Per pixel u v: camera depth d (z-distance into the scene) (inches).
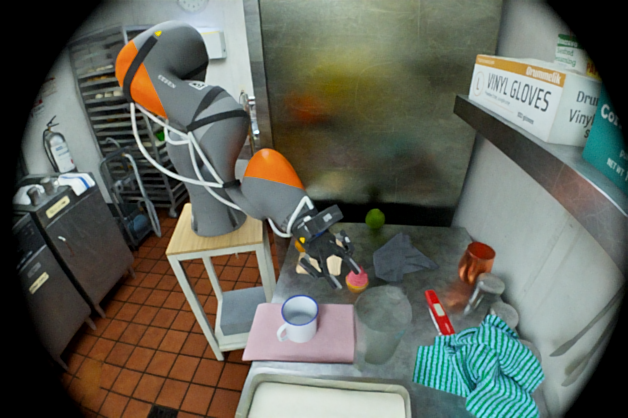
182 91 21.45
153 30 20.63
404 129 35.85
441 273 32.14
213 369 56.78
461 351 20.83
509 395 17.37
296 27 30.29
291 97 35.03
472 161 39.71
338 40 30.69
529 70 11.34
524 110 11.98
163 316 68.12
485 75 15.70
